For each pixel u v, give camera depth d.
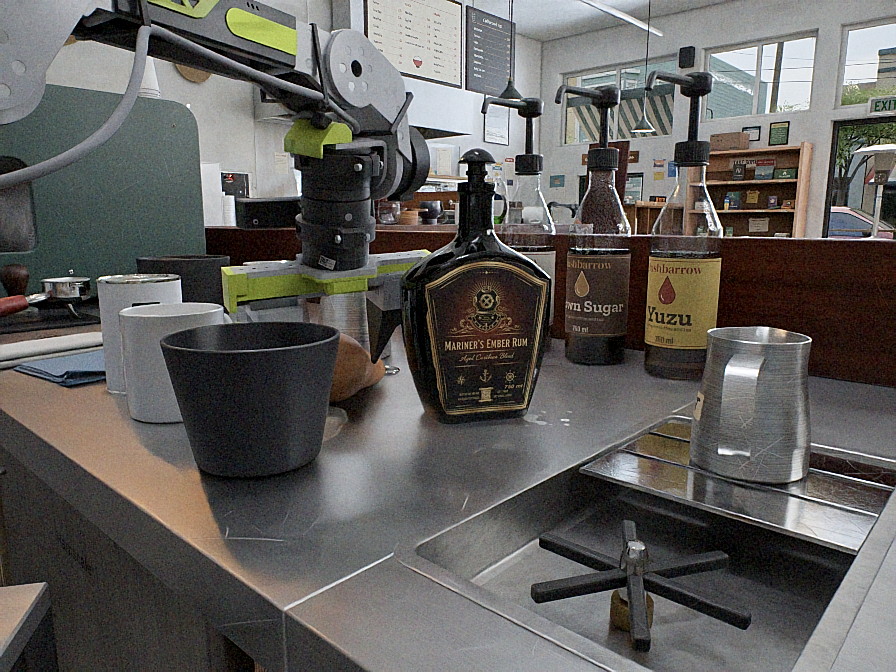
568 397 0.625
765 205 7.421
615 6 7.601
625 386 0.667
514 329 0.536
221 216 1.866
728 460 0.429
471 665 0.249
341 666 0.258
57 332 0.978
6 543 0.777
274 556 0.329
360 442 0.498
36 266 1.186
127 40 0.404
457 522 0.363
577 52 8.775
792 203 7.073
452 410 0.533
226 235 1.518
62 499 0.588
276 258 1.389
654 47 8.058
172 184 1.350
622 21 8.114
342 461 0.458
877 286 0.657
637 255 0.829
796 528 0.364
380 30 4.716
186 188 1.373
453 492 0.407
